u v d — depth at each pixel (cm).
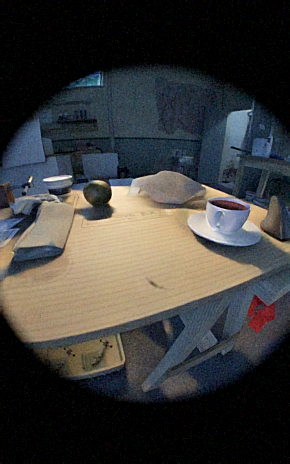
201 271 21.0
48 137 282.3
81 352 69.5
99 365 64.3
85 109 272.3
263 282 21.8
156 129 348.0
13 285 17.5
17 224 33.2
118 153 348.0
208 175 431.6
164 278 19.8
